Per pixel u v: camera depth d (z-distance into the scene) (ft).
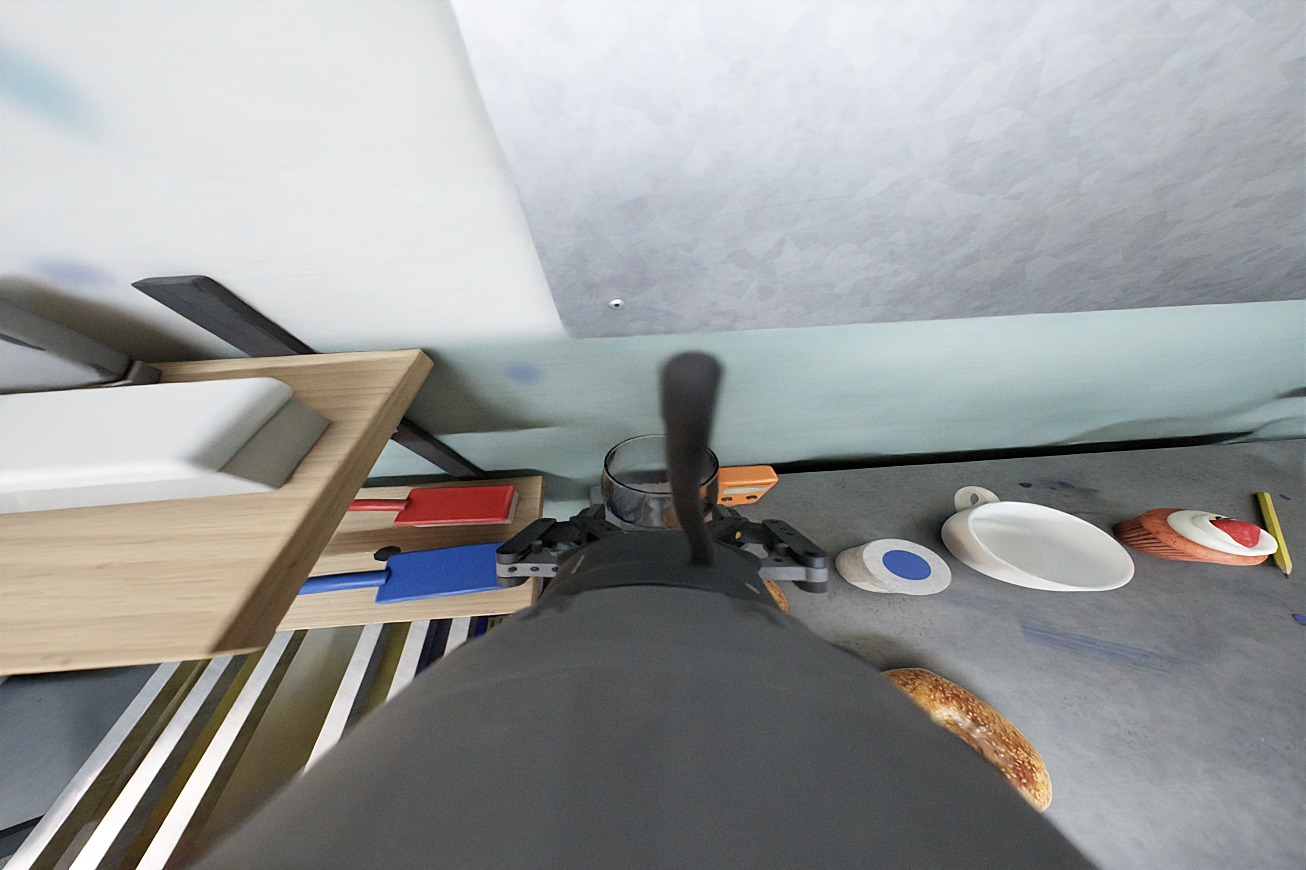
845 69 0.350
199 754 1.731
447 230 0.507
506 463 1.357
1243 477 1.369
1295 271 0.652
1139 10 0.326
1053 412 1.273
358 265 0.548
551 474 1.511
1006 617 1.010
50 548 0.358
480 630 2.246
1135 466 1.427
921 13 0.319
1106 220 0.526
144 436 0.332
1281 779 0.751
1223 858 0.674
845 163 0.429
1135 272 0.627
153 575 0.332
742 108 0.373
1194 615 1.000
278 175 0.430
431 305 0.629
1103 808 0.727
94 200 0.441
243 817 1.654
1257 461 1.428
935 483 1.391
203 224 0.476
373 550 1.177
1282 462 1.421
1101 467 1.428
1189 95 0.390
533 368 0.819
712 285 0.587
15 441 0.332
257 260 0.529
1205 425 1.520
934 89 0.369
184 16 0.313
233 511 0.387
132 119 0.374
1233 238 0.573
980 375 0.993
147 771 1.517
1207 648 0.938
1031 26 0.331
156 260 0.518
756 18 0.314
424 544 1.189
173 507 0.394
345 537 1.219
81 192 0.432
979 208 0.495
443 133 0.403
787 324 0.688
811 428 1.253
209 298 0.548
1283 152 0.453
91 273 0.529
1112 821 0.713
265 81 0.355
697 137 0.394
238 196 0.448
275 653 1.855
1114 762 0.778
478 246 0.533
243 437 0.367
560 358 0.792
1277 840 0.689
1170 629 0.975
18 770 2.262
